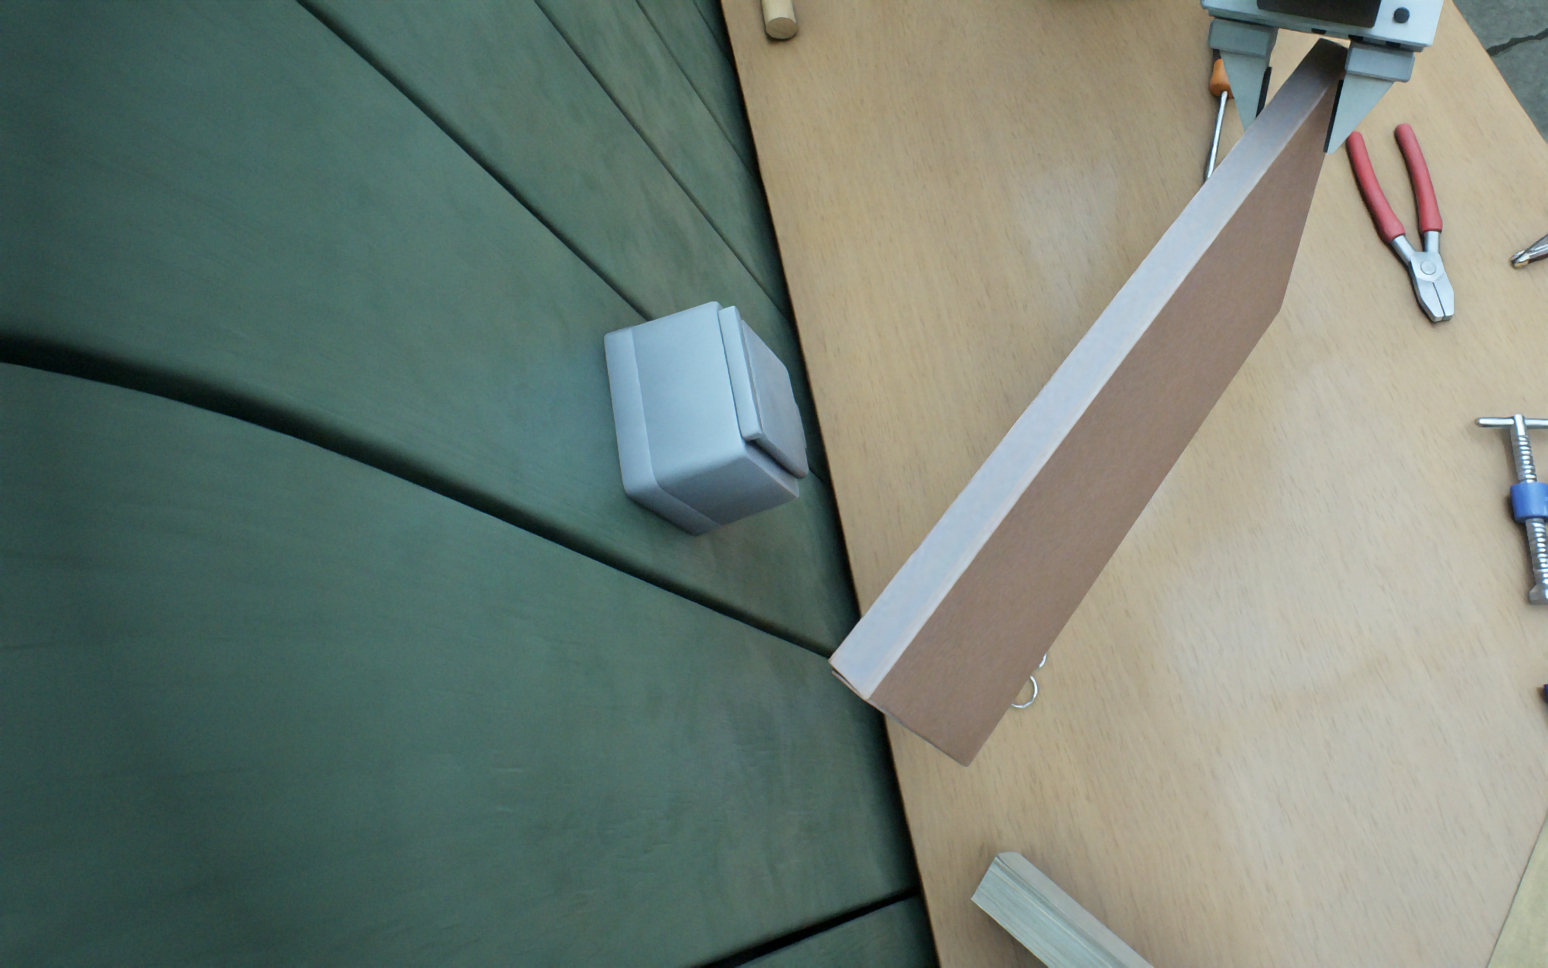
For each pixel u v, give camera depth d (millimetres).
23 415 192
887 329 767
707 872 367
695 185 665
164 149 234
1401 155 826
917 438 729
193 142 241
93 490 196
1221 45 429
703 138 730
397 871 230
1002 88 866
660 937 323
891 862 605
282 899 207
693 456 408
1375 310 765
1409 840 610
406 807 236
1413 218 799
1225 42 428
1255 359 749
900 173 830
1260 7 402
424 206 323
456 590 275
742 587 503
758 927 394
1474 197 807
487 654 280
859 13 906
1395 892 599
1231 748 635
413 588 259
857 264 793
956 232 804
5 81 214
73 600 189
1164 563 685
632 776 336
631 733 345
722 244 683
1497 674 650
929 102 861
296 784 213
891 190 823
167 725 195
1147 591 677
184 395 223
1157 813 620
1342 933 590
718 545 489
